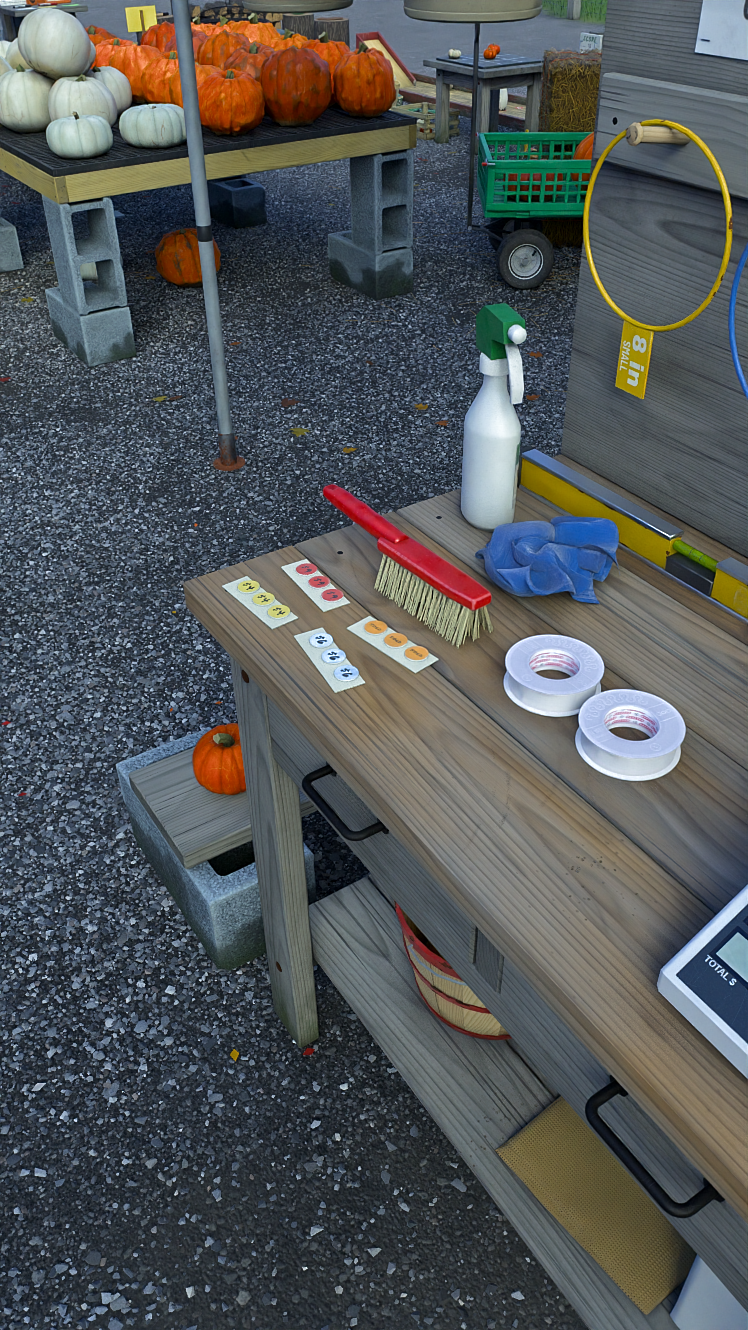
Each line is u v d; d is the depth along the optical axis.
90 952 1.823
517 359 1.140
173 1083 1.626
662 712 0.971
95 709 2.353
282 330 4.240
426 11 1.646
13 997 1.755
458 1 1.613
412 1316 1.360
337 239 4.603
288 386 3.793
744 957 0.719
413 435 3.449
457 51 6.708
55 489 3.174
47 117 3.959
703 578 1.156
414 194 5.965
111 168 3.619
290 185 6.179
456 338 4.156
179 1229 1.452
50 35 3.731
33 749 2.239
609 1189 1.258
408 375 3.862
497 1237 1.439
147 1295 1.383
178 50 2.578
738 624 1.129
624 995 0.762
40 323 4.353
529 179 4.293
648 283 1.212
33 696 2.393
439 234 5.321
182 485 3.190
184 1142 1.549
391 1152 1.537
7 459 3.352
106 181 3.631
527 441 3.413
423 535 1.284
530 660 1.043
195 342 4.142
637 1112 0.811
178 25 2.540
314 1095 1.610
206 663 2.481
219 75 3.811
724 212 1.090
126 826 2.059
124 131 3.724
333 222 5.514
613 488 1.375
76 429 3.525
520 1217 1.243
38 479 3.240
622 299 1.255
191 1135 1.560
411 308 4.439
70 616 2.641
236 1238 1.441
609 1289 1.178
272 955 1.602
